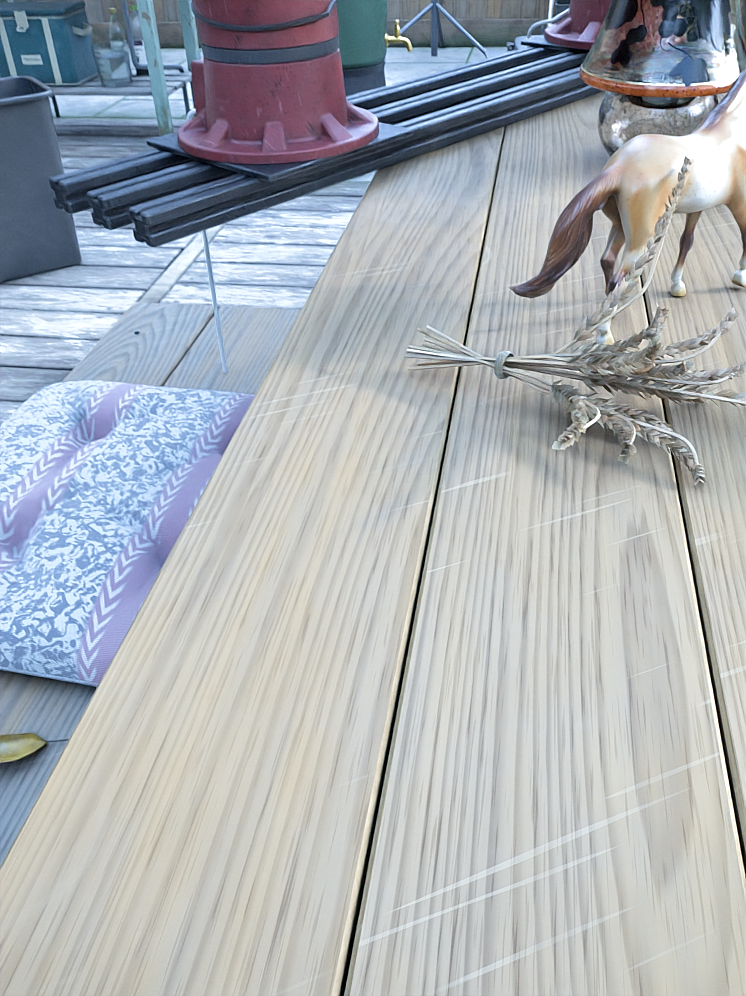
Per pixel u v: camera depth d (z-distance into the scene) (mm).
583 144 986
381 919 288
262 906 293
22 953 283
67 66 3709
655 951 277
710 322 625
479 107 1012
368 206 846
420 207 839
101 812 324
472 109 1006
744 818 314
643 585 410
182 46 5563
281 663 379
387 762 353
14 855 311
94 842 314
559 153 962
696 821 312
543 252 738
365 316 652
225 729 352
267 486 484
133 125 4074
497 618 396
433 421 532
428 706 357
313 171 869
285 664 379
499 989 269
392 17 5271
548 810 318
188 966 278
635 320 630
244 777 334
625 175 538
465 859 304
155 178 844
